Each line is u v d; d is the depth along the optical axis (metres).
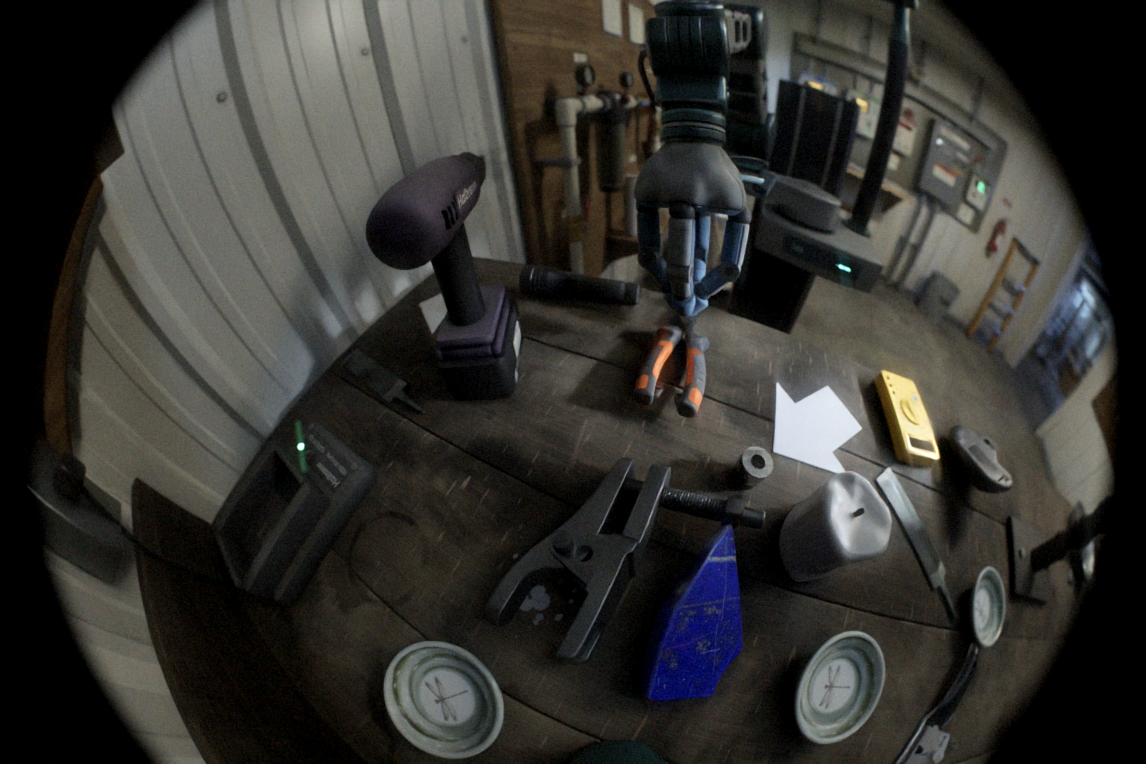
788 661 0.166
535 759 0.142
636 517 0.218
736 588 0.184
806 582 0.203
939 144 0.796
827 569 0.184
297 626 0.195
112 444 0.109
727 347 0.367
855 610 0.176
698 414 0.314
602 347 0.378
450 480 0.288
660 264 0.299
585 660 0.171
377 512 0.270
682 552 0.239
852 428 0.282
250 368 0.312
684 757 0.134
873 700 0.108
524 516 0.265
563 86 0.578
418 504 0.275
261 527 0.226
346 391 0.372
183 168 0.114
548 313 0.425
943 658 0.106
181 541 0.164
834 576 0.199
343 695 0.161
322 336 0.414
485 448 0.308
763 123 0.391
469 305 0.279
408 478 0.292
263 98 0.147
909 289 1.928
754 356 0.356
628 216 1.082
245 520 0.221
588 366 0.362
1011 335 1.195
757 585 0.210
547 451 0.302
